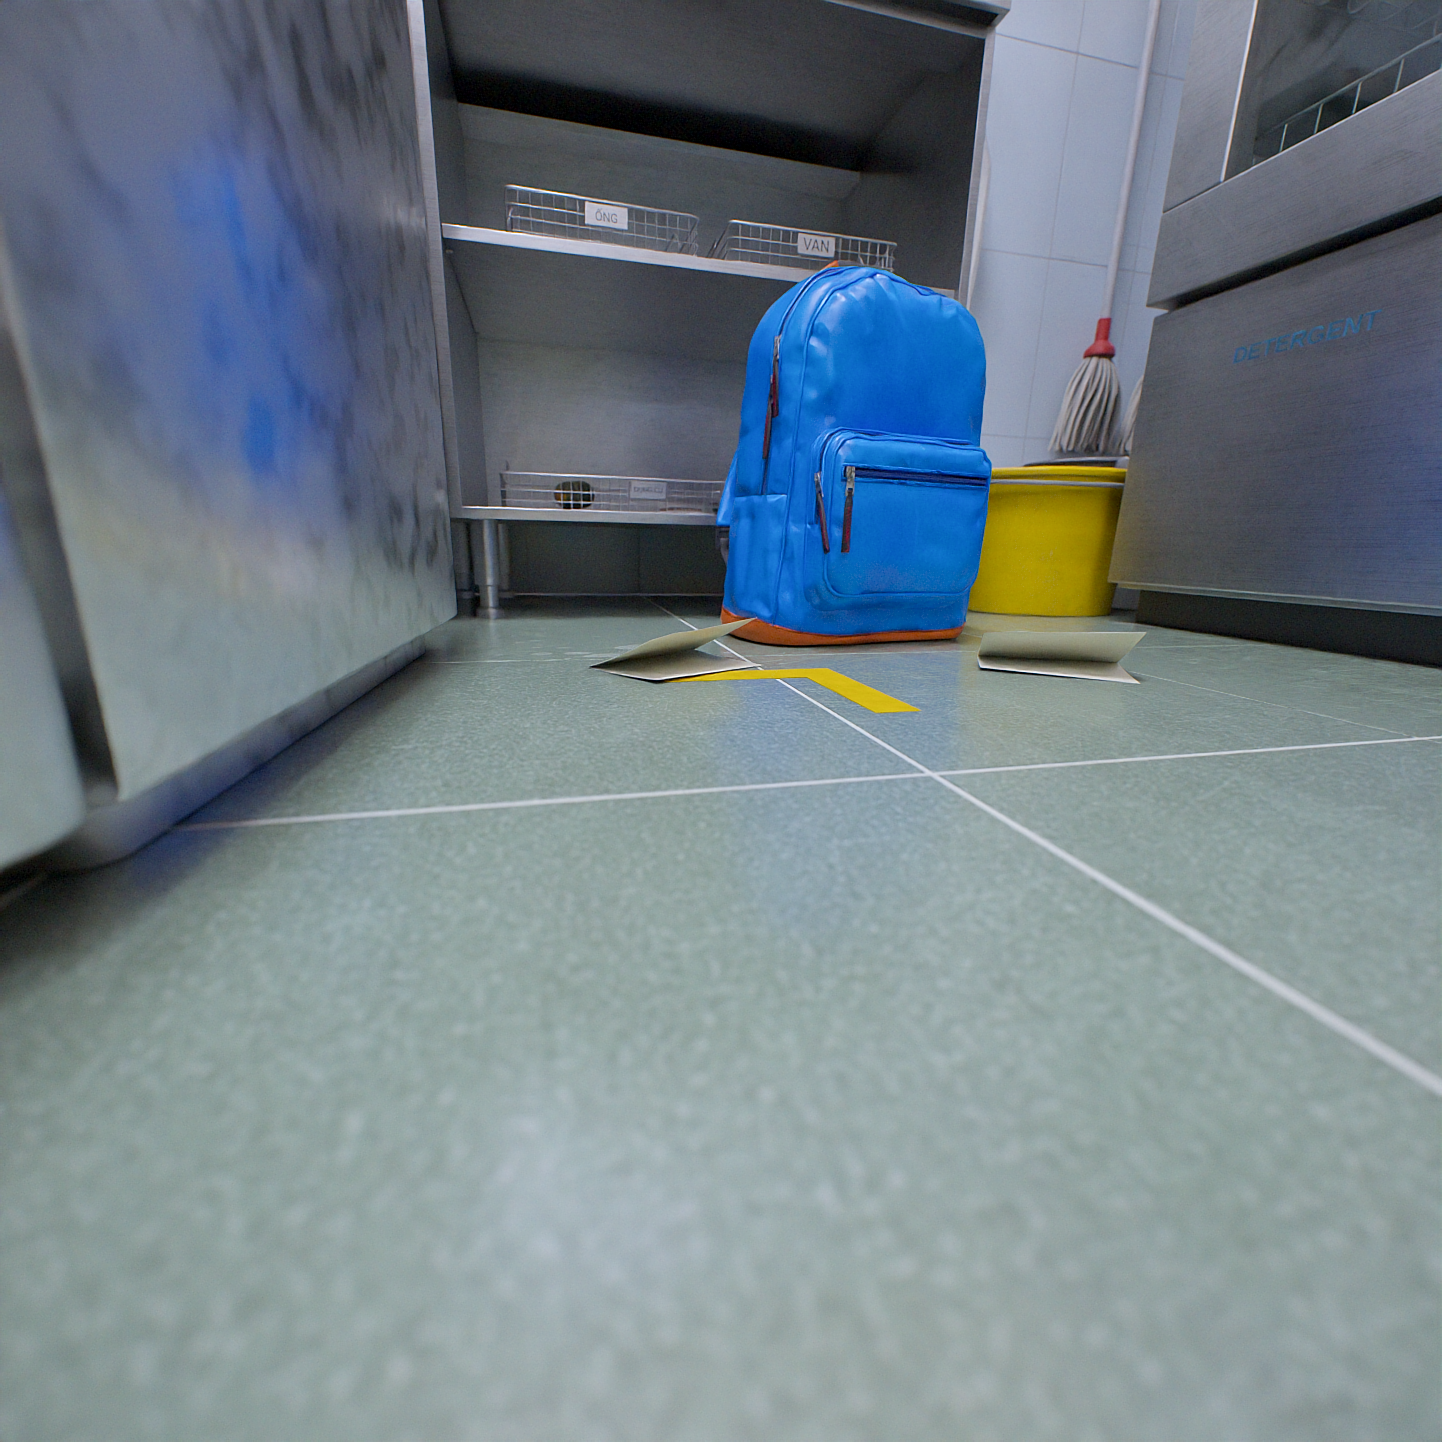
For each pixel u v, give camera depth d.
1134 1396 0.102
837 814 0.318
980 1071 0.164
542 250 0.898
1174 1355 0.107
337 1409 0.098
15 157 0.180
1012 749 0.427
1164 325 1.055
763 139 1.289
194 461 0.258
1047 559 1.230
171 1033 0.171
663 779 0.359
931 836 0.297
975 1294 0.115
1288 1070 0.167
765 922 0.227
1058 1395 0.102
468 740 0.420
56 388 0.192
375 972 0.196
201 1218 0.125
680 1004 0.186
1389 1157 0.144
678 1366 0.104
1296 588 0.886
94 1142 0.140
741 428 0.837
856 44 0.969
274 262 0.329
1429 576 0.752
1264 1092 0.160
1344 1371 0.106
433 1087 0.156
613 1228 0.125
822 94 1.156
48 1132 0.142
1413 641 0.815
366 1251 0.120
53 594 0.199
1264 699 0.590
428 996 0.187
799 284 0.784
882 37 0.954
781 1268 0.119
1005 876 0.262
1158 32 1.508
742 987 0.193
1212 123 0.947
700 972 0.200
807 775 0.371
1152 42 1.449
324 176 0.395
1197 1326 0.111
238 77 0.299
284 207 0.341
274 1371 0.103
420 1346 0.106
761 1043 0.172
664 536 1.531
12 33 0.180
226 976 0.193
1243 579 0.953
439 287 0.869
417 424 0.592
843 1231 0.125
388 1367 0.103
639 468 1.446
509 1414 0.098
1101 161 1.553
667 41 1.041
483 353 1.316
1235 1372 0.105
